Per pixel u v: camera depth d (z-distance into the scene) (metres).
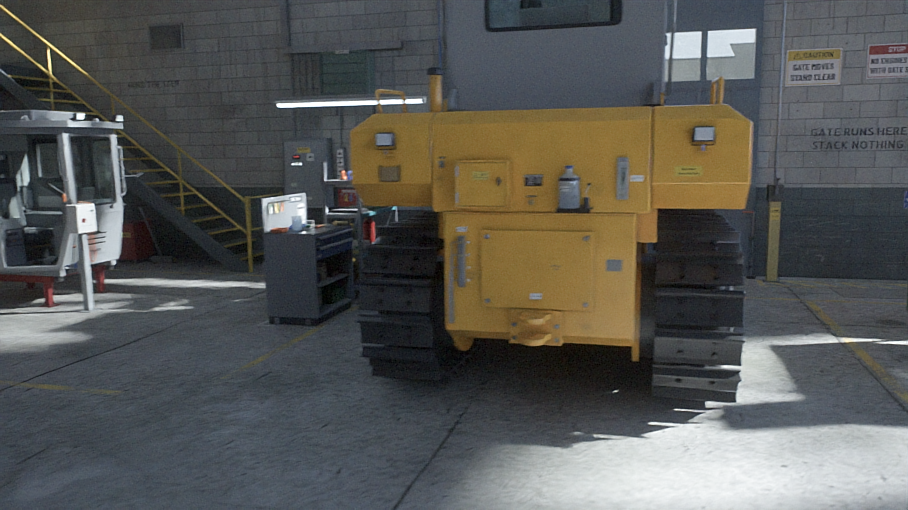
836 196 9.001
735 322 4.192
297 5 10.497
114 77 11.476
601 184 4.205
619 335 4.305
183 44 11.064
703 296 4.229
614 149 4.157
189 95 11.171
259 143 10.976
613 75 4.710
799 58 8.883
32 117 7.936
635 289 4.541
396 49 10.205
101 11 11.362
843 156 8.916
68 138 7.846
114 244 8.679
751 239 9.138
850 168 8.915
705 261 4.361
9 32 11.874
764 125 9.100
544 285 4.360
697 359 4.301
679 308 4.286
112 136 8.493
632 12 4.624
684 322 4.258
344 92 10.069
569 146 4.221
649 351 4.625
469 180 4.311
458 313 4.551
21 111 7.953
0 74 10.832
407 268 4.796
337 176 10.644
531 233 4.335
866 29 8.654
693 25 9.010
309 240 6.904
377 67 10.316
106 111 11.606
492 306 4.465
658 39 4.607
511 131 4.298
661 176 4.111
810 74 8.877
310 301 6.995
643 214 4.458
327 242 7.161
